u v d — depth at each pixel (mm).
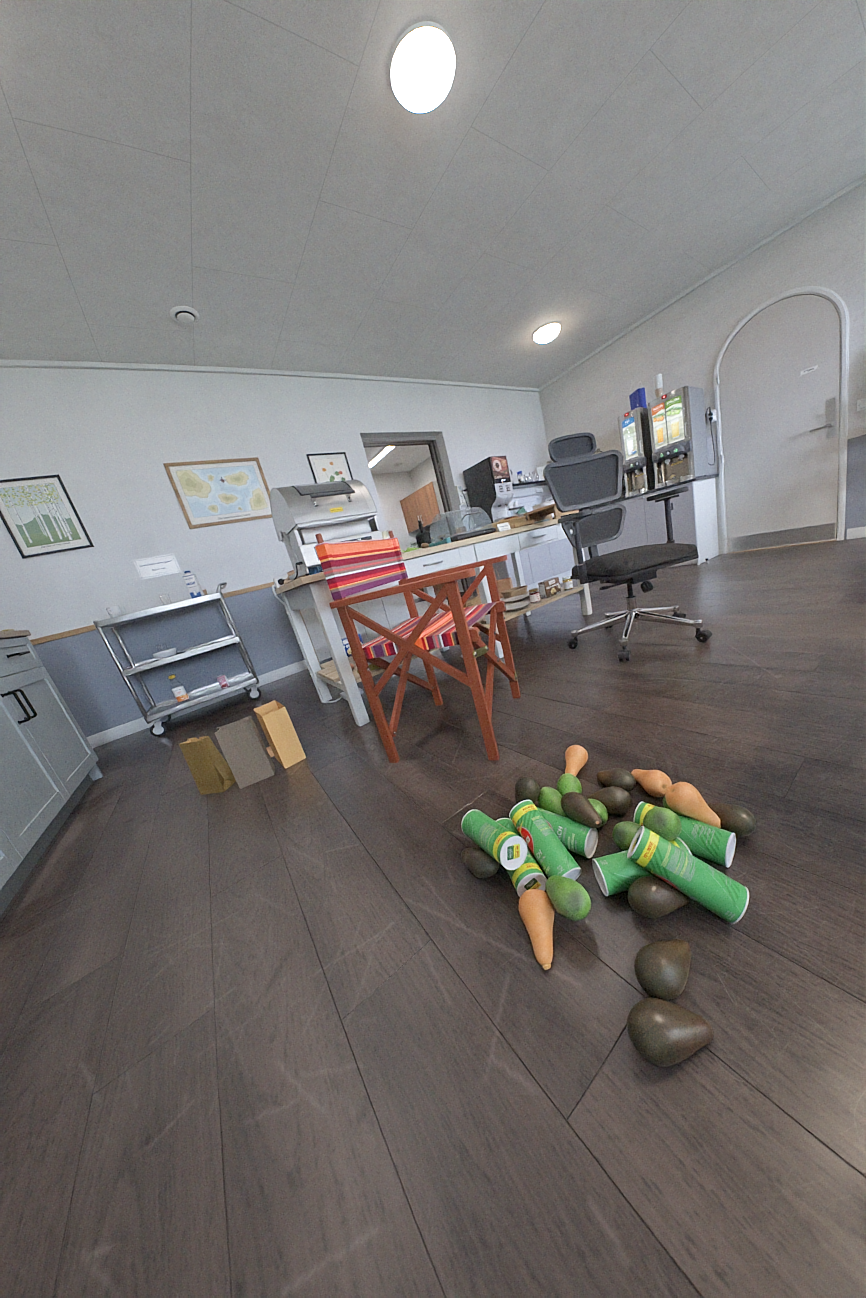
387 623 3730
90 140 1339
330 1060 550
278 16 1147
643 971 519
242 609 3218
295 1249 383
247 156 1548
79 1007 726
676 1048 439
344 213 1930
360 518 1770
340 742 1698
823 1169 349
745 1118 397
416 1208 394
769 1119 391
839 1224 316
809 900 594
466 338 3420
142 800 1616
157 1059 603
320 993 651
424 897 794
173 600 2924
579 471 2102
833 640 1450
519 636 2754
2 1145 525
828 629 1557
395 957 682
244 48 1206
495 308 3076
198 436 2914
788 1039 448
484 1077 490
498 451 4752
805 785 818
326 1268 367
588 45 1420
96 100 1230
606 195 2195
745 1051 449
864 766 823
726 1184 358
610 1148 403
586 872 755
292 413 3300
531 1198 383
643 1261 328
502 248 2441
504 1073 489
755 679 1317
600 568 1813
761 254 2979
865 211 2481
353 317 2763
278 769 1584
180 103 1309
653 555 1712
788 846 693
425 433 4169
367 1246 376
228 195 1688
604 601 3193
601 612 2842
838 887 600
